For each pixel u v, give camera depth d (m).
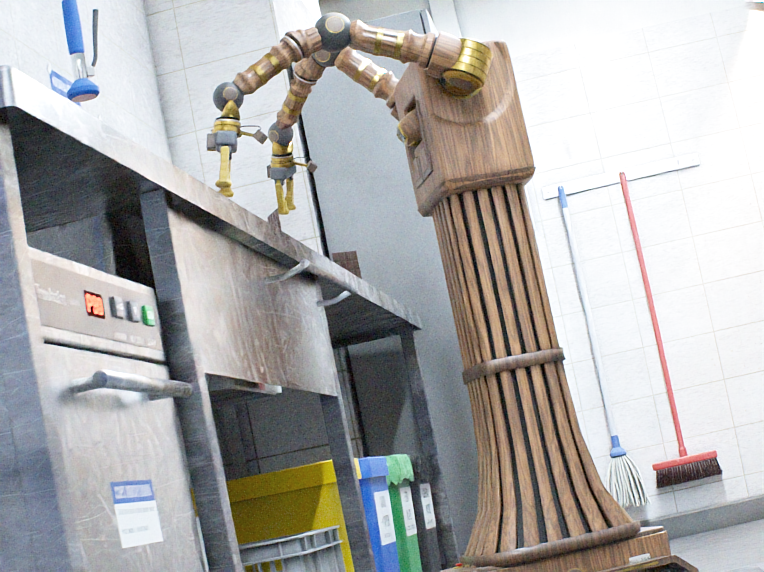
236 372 2.300
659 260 6.300
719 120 6.313
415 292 4.508
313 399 4.509
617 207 6.353
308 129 4.615
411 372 4.394
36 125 1.686
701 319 6.245
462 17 6.551
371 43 3.583
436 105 3.678
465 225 3.704
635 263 6.316
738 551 4.818
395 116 4.069
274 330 2.623
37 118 1.660
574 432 3.635
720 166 6.293
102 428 1.723
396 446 4.472
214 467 2.063
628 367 6.278
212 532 2.054
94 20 3.061
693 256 6.276
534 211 6.412
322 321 3.078
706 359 6.225
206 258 2.272
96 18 3.063
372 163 4.570
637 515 6.210
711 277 6.255
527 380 3.652
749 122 6.290
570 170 6.403
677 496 6.189
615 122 6.390
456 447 4.441
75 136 1.693
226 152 3.461
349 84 4.607
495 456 3.622
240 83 3.516
